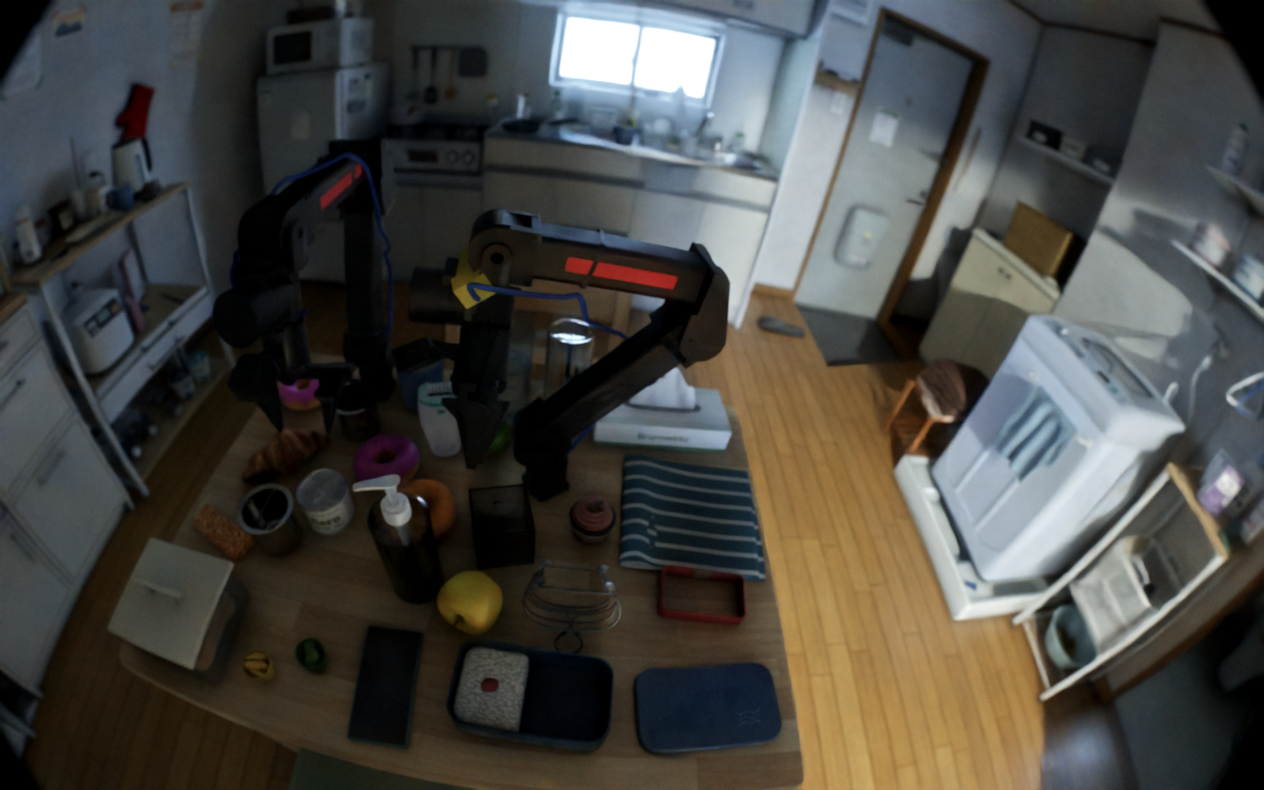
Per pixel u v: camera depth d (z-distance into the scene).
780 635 0.616
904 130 2.459
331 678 0.466
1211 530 0.680
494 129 2.084
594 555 0.677
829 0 1.564
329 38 1.591
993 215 2.509
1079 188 1.774
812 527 1.684
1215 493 0.710
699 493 0.790
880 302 3.253
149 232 1.385
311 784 0.515
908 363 2.770
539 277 0.506
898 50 2.140
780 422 2.112
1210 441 0.908
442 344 0.537
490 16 2.025
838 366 2.569
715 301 0.546
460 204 2.241
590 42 2.242
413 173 2.118
